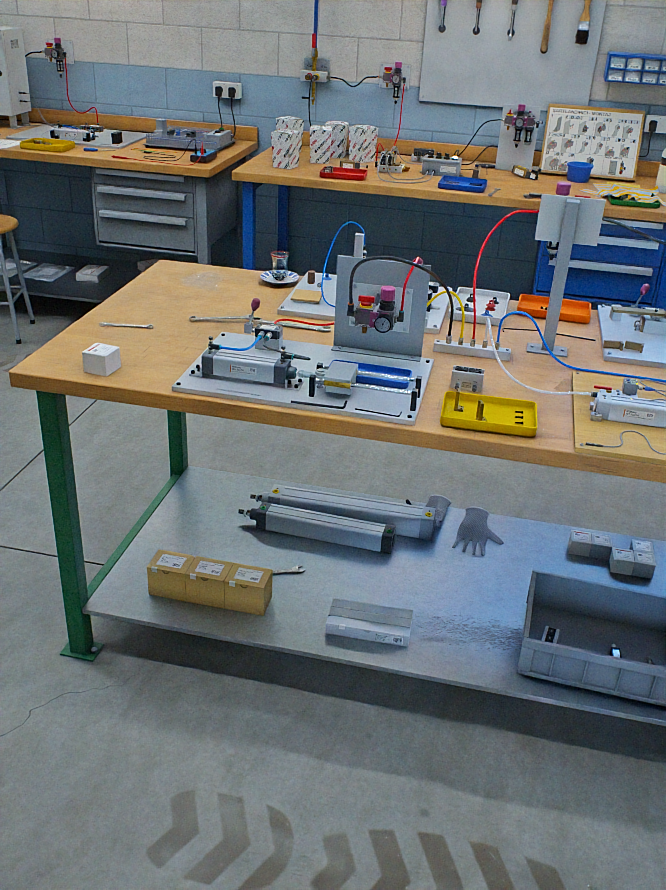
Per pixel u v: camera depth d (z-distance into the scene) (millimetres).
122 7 4407
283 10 4246
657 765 2197
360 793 2083
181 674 2399
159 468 3345
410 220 4584
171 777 2099
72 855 1908
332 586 2493
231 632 2306
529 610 2251
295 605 2413
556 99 4145
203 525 2729
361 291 2084
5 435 3515
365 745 2211
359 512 2717
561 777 2151
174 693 2337
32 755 2138
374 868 1913
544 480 3394
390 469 3415
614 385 2039
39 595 2663
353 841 1969
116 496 3161
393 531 2634
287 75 4383
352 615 2333
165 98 4572
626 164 4080
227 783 2091
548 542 2731
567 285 3863
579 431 1828
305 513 2699
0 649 2453
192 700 2318
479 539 2721
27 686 2335
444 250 4618
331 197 4620
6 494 3141
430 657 2256
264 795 2066
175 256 4977
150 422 3666
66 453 2145
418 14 4123
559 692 2167
